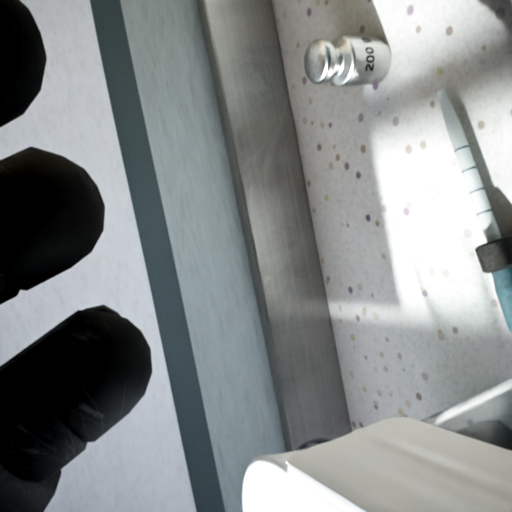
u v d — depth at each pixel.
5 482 0.074
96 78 0.363
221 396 0.399
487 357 0.299
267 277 0.404
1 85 0.058
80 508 0.349
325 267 0.424
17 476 0.076
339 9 0.348
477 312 0.299
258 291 0.407
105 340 0.081
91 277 0.357
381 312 0.374
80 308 0.353
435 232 0.314
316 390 0.422
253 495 0.113
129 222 0.371
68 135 0.353
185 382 0.386
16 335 0.334
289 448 0.415
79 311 0.085
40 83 0.064
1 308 0.330
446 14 0.275
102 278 0.361
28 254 0.074
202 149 0.399
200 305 0.393
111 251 0.364
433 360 0.338
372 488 0.082
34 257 0.075
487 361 0.299
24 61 0.059
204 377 0.393
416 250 0.331
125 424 0.365
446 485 0.079
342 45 0.306
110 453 0.359
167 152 0.385
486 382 0.303
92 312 0.086
